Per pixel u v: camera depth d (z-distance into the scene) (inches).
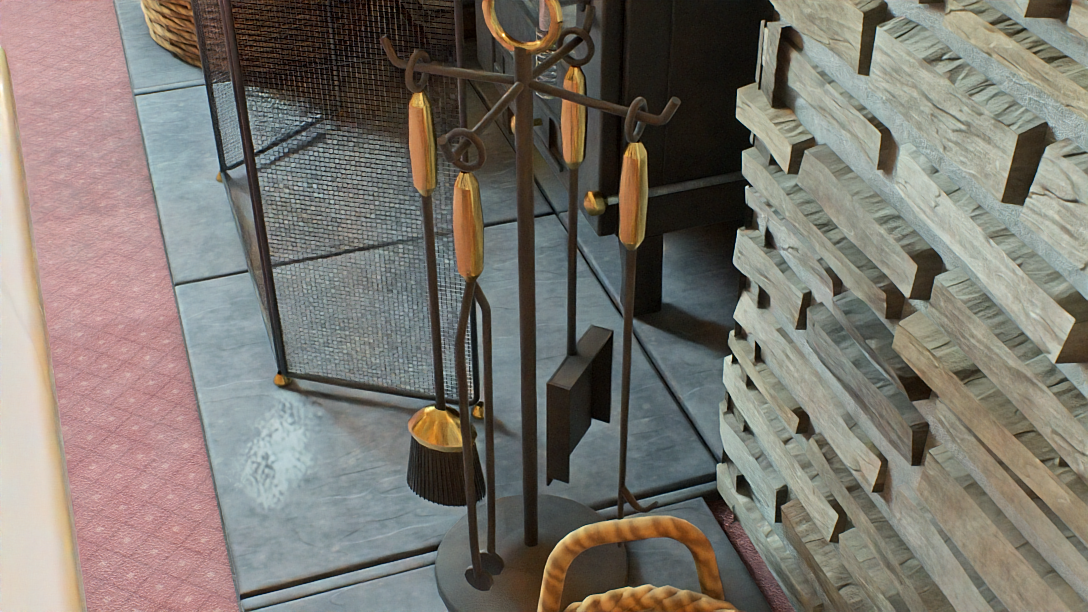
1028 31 31.05
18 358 16.83
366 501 55.22
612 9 55.69
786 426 48.44
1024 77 30.75
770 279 46.43
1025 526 35.26
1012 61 30.98
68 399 61.34
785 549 50.64
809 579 49.19
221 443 58.11
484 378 43.07
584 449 57.65
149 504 55.88
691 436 58.27
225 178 74.74
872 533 42.47
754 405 49.82
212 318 65.35
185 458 58.11
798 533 47.38
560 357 62.73
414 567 52.34
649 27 56.48
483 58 75.64
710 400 60.16
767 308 47.97
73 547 14.53
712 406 59.83
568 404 48.68
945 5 34.04
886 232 37.64
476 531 45.38
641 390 60.78
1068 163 30.00
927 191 35.82
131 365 63.29
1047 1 29.57
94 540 54.25
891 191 38.33
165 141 79.38
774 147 43.18
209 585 52.29
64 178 77.05
